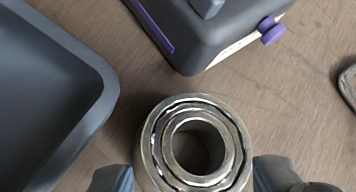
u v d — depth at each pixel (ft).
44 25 0.551
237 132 0.585
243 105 0.669
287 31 0.771
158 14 0.590
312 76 0.743
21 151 0.520
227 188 0.554
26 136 0.530
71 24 0.631
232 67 0.694
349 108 0.739
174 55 0.614
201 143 0.616
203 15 0.516
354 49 0.808
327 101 0.730
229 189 0.528
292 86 0.719
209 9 0.501
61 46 0.547
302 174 0.649
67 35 0.556
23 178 0.499
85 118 0.515
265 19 0.577
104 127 0.578
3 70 0.557
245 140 0.564
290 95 0.709
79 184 0.535
